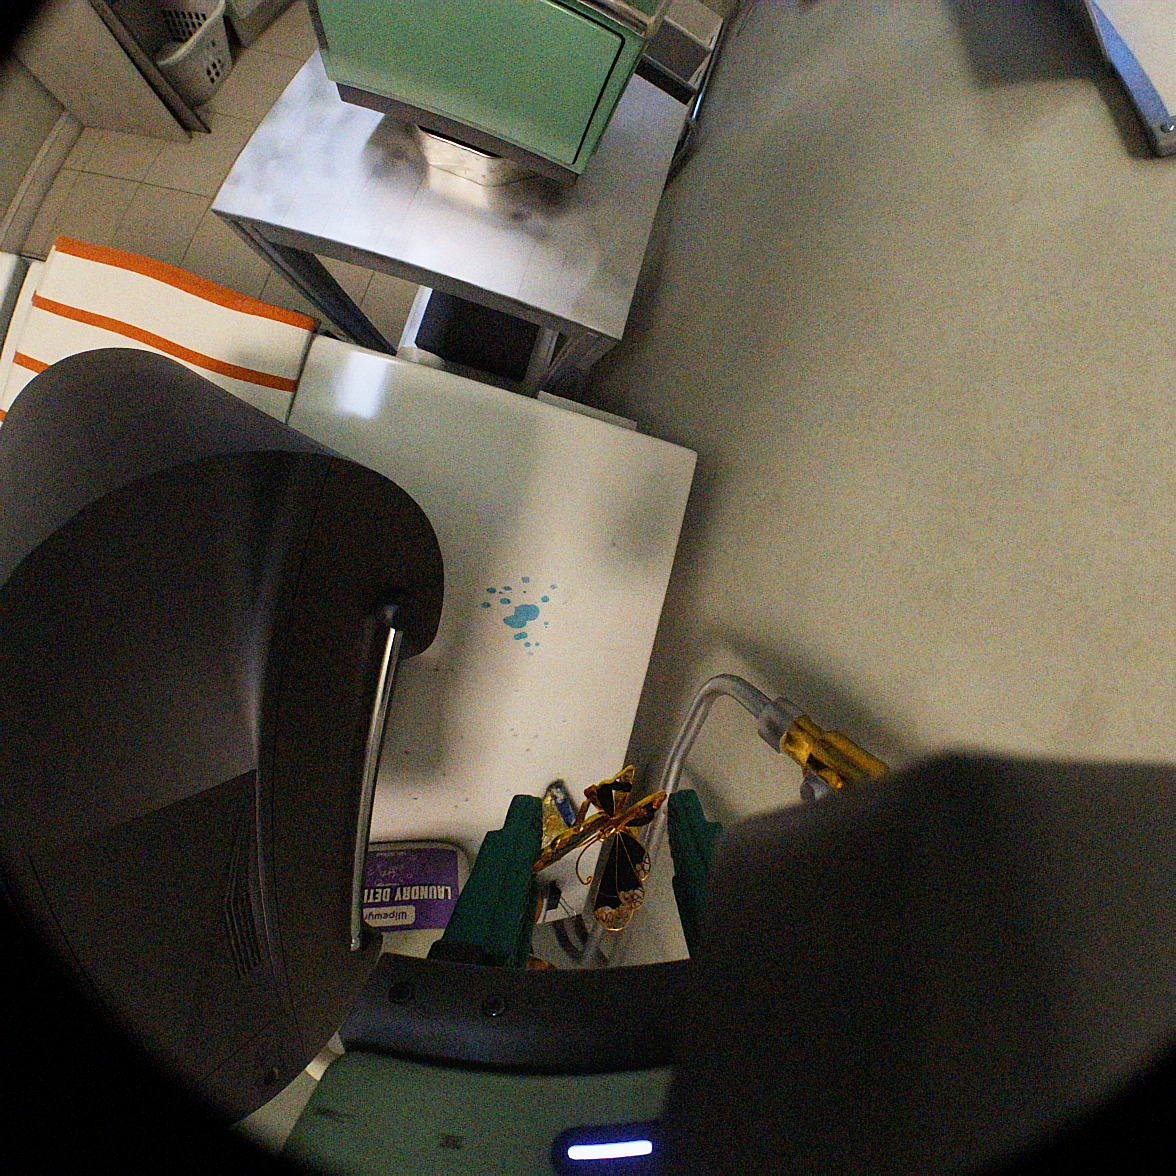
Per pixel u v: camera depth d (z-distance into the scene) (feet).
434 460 0.857
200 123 1.697
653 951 0.834
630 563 1.141
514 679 0.973
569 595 1.048
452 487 0.882
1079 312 0.422
